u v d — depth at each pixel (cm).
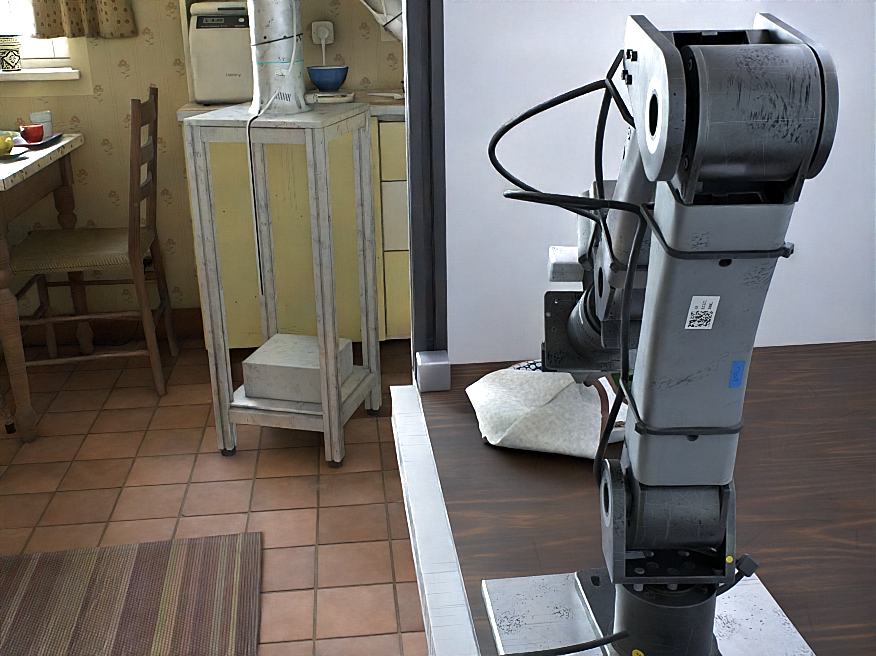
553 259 86.5
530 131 108.1
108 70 307.6
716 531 58.1
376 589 195.2
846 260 118.3
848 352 118.7
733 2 105.8
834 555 76.5
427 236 107.7
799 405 103.9
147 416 277.0
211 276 234.4
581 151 109.6
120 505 228.9
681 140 43.0
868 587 72.4
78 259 273.5
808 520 81.6
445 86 105.3
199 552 208.0
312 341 262.8
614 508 58.5
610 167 110.6
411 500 86.4
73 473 244.6
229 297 291.3
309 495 232.1
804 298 119.4
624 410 99.3
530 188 70.3
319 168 217.8
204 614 187.1
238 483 238.4
